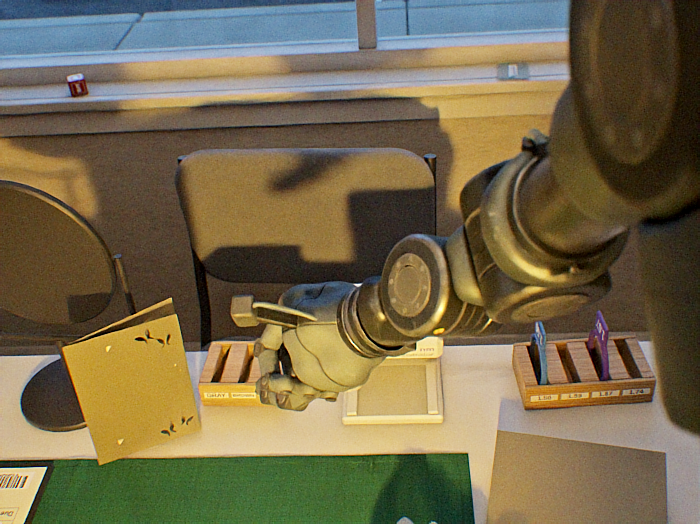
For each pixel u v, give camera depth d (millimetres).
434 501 879
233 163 1374
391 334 621
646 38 242
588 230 408
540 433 949
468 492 885
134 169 1846
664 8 230
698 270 243
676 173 240
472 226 528
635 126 257
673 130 238
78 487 926
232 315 629
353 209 1402
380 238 1442
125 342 878
